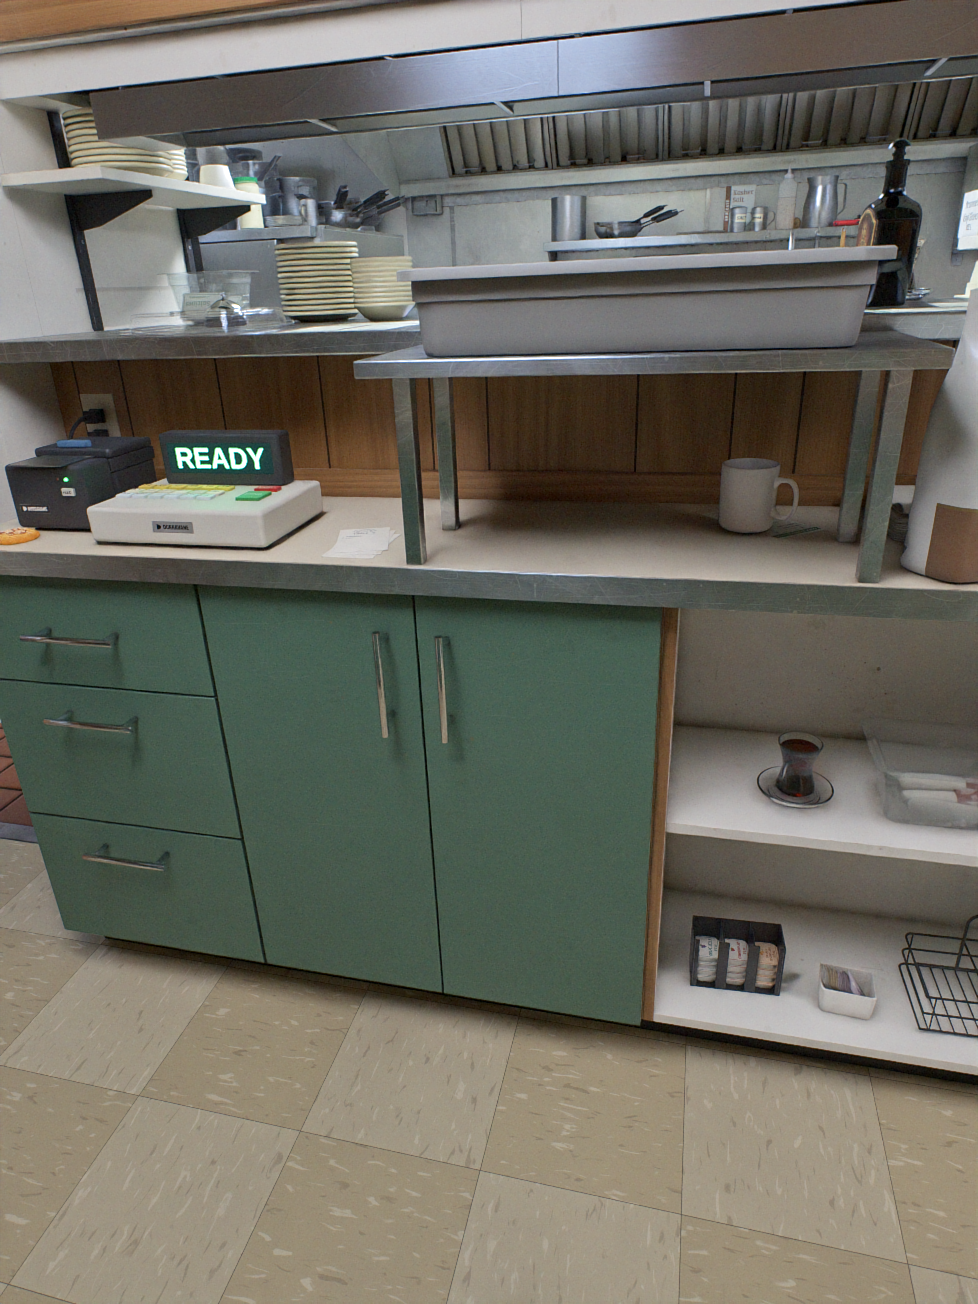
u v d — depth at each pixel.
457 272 0.900
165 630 1.316
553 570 1.105
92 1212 1.260
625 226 3.601
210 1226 1.234
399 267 1.519
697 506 1.379
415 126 1.362
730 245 3.717
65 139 1.606
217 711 1.358
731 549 1.157
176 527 1.253
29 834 2.159
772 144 3.589
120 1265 1.189
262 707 1.330
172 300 1.960
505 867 1.340
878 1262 1.153
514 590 1.116
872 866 1.563
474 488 1.480
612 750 1.205
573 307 0.905
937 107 3.391
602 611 1.123
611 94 1.267
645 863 1.270
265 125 1.367
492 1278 1.154
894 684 1.414
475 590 1.131
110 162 1.521
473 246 4.137
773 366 0.868
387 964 1.494
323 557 1.200
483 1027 1.544
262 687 1.314
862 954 1.514
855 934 1.560
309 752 1.343
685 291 0.868
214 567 1.218
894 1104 1.369
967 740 1.422
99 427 1.627
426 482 1.497
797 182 3.704
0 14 1.355
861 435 1.106
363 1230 1.220
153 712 1.390
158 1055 1.516
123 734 1.427
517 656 1.182
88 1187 1.295
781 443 1.339
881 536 0.985
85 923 1.656
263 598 1.247
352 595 1.208
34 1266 1.192
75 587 1.325
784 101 3.434
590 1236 1.199
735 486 1.197
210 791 1.431
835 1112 1.360
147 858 1.536
